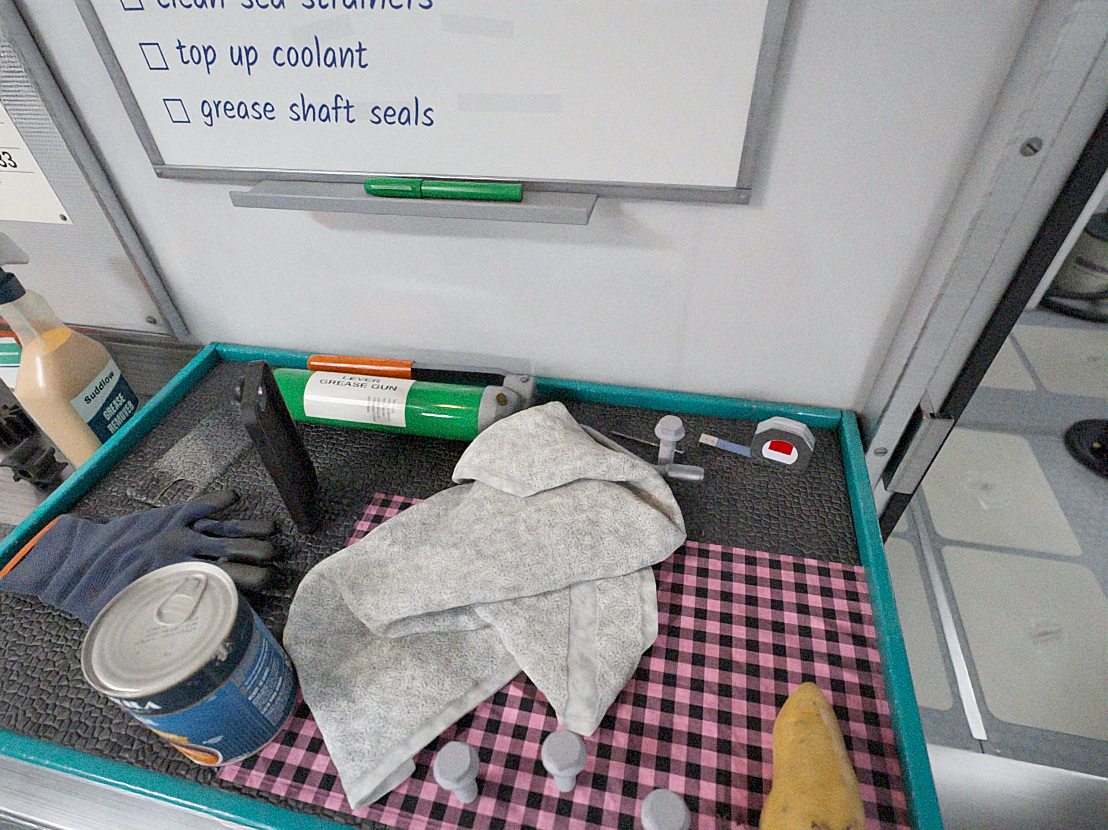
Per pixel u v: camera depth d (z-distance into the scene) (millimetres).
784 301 548
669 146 472
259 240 635
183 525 533
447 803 380
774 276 534
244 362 746
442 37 456
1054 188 435
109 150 601
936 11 387
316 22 469
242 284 683
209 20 486
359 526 546
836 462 576
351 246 614
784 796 337
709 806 372
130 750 413
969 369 539
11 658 467
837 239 499
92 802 425
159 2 485
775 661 437
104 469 612
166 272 697
